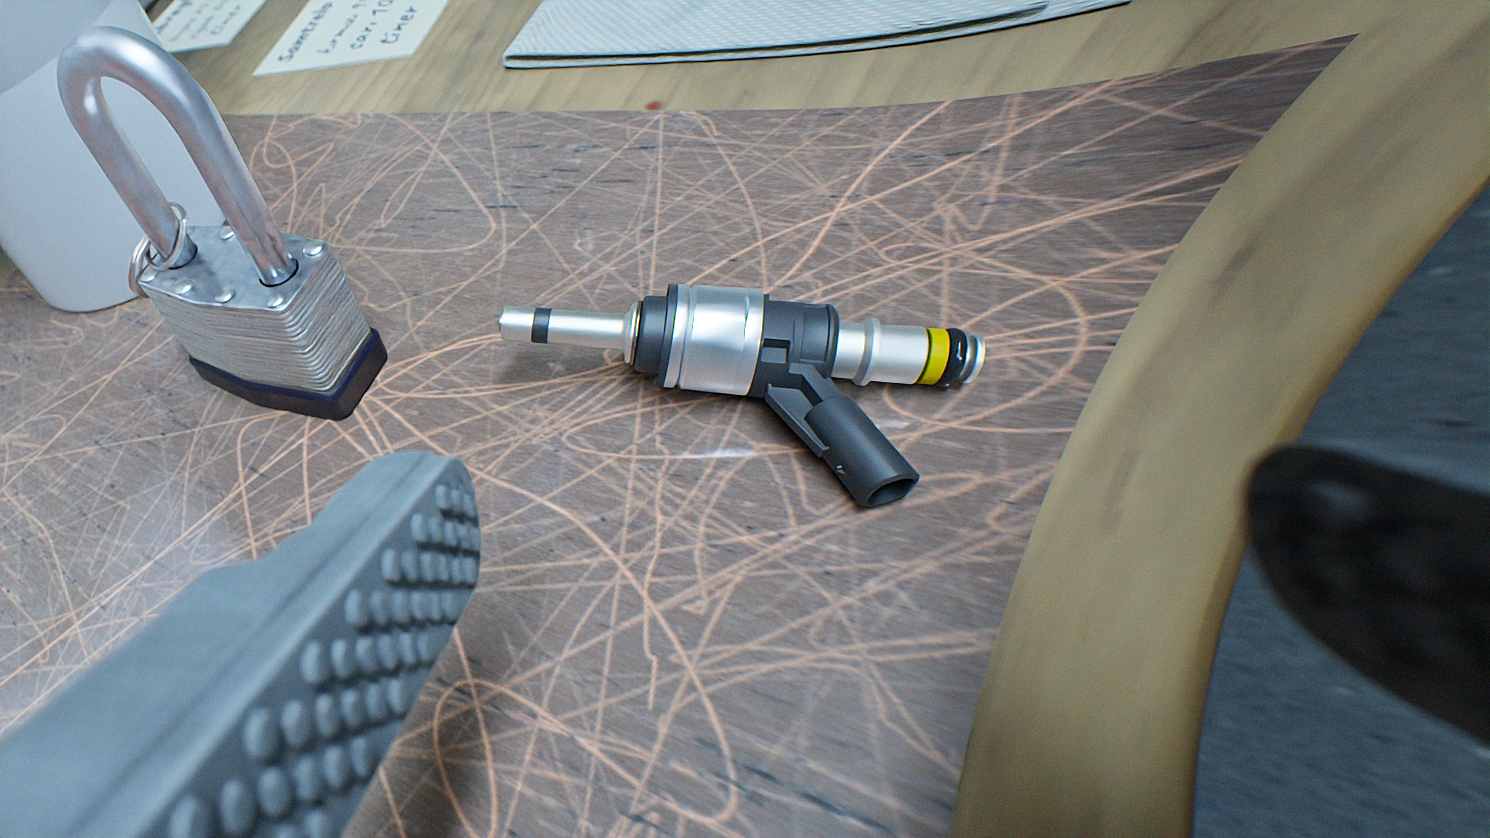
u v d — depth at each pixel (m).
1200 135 0.155
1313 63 0.157
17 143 0.230
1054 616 0.119
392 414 0.190
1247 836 0.758
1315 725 0.786
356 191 0.254
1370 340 0.939
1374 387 0.915
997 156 0.166
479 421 0.178
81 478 0.225
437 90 0.272
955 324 0.147
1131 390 0.133
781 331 0.141
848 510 0.135
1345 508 0.061
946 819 0.109
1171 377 0.133
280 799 0.052
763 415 0.151
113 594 0.193
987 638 0.118
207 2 0.418
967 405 0.138
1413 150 0.145
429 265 0.218
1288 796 0.767
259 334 0.183
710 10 0.228
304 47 0.335
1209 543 0.121
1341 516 0.062
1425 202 0.141
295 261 0.178
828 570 0.131
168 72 0.145
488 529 0.161
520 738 0.135
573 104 0.236
